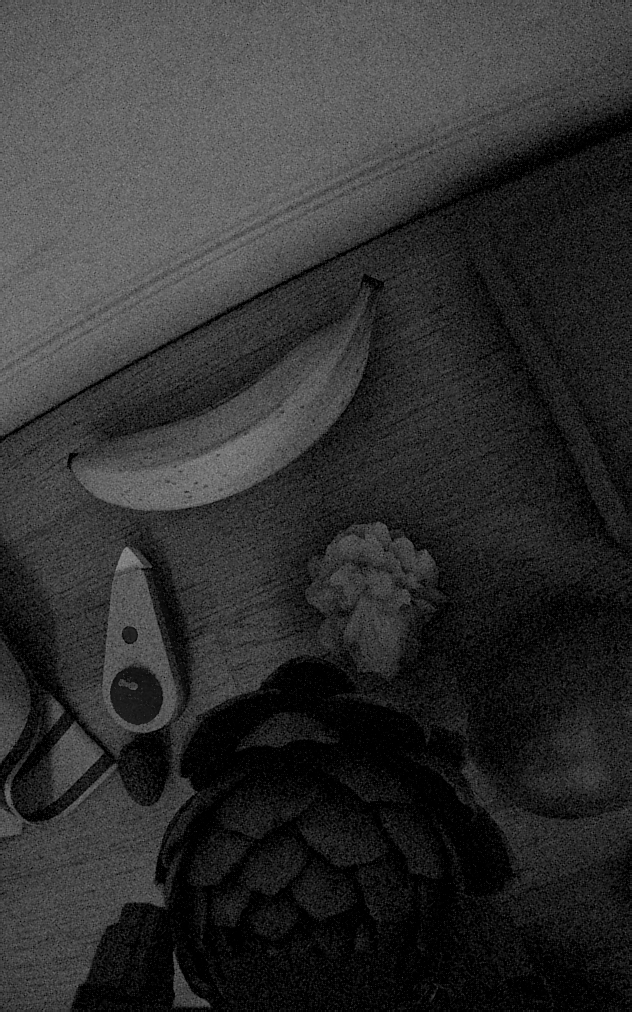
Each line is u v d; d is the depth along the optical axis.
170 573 0.407
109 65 0.216
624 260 0.361
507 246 0.368
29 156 0.240
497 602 0.369
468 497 0.375
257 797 0.228
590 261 0.365
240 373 0.405
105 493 0.389
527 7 0.257
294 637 0.390
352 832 0.218
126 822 0.404
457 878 0.228
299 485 0.394
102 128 0.243
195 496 0.377
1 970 0.418
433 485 0.379
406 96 0.291
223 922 0.203
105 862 0.405
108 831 0.406
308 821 0.220
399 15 0.242
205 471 0.369
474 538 0.373
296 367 0.365
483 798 0.363
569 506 0.364
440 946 0.222
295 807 0.222
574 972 0.345
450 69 0.282
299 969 0.143
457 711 0.369
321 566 0.366
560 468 0.366
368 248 0.395
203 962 0.232
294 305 0.401
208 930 0.220
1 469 0.435
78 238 0.298
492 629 0.368
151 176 0.280
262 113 0.270
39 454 0.430
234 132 0.275
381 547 0.357
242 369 0.405
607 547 0.359
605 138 0.371
